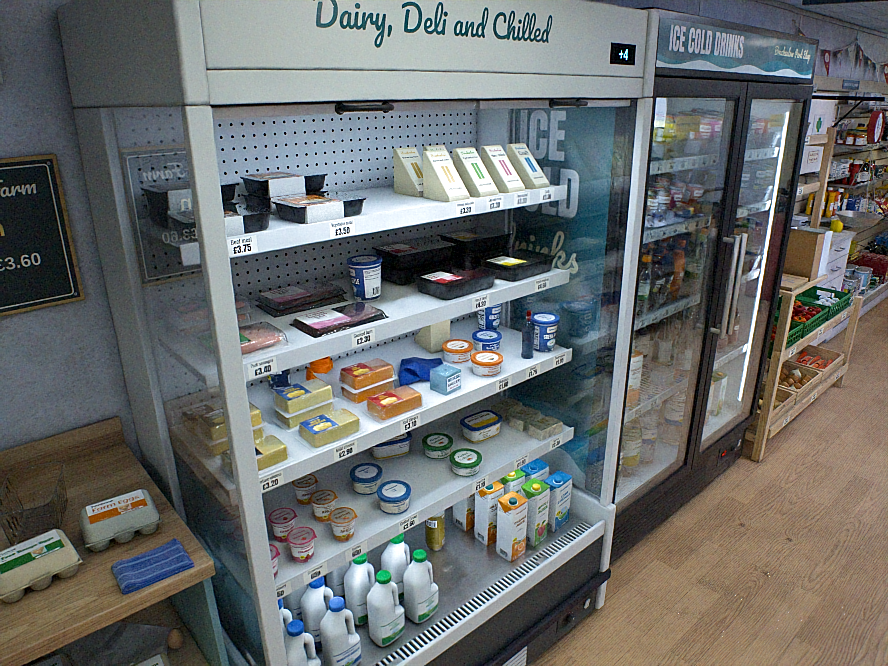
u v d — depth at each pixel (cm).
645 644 212.4
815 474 306.3
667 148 205.7
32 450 153.9
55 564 117.2
